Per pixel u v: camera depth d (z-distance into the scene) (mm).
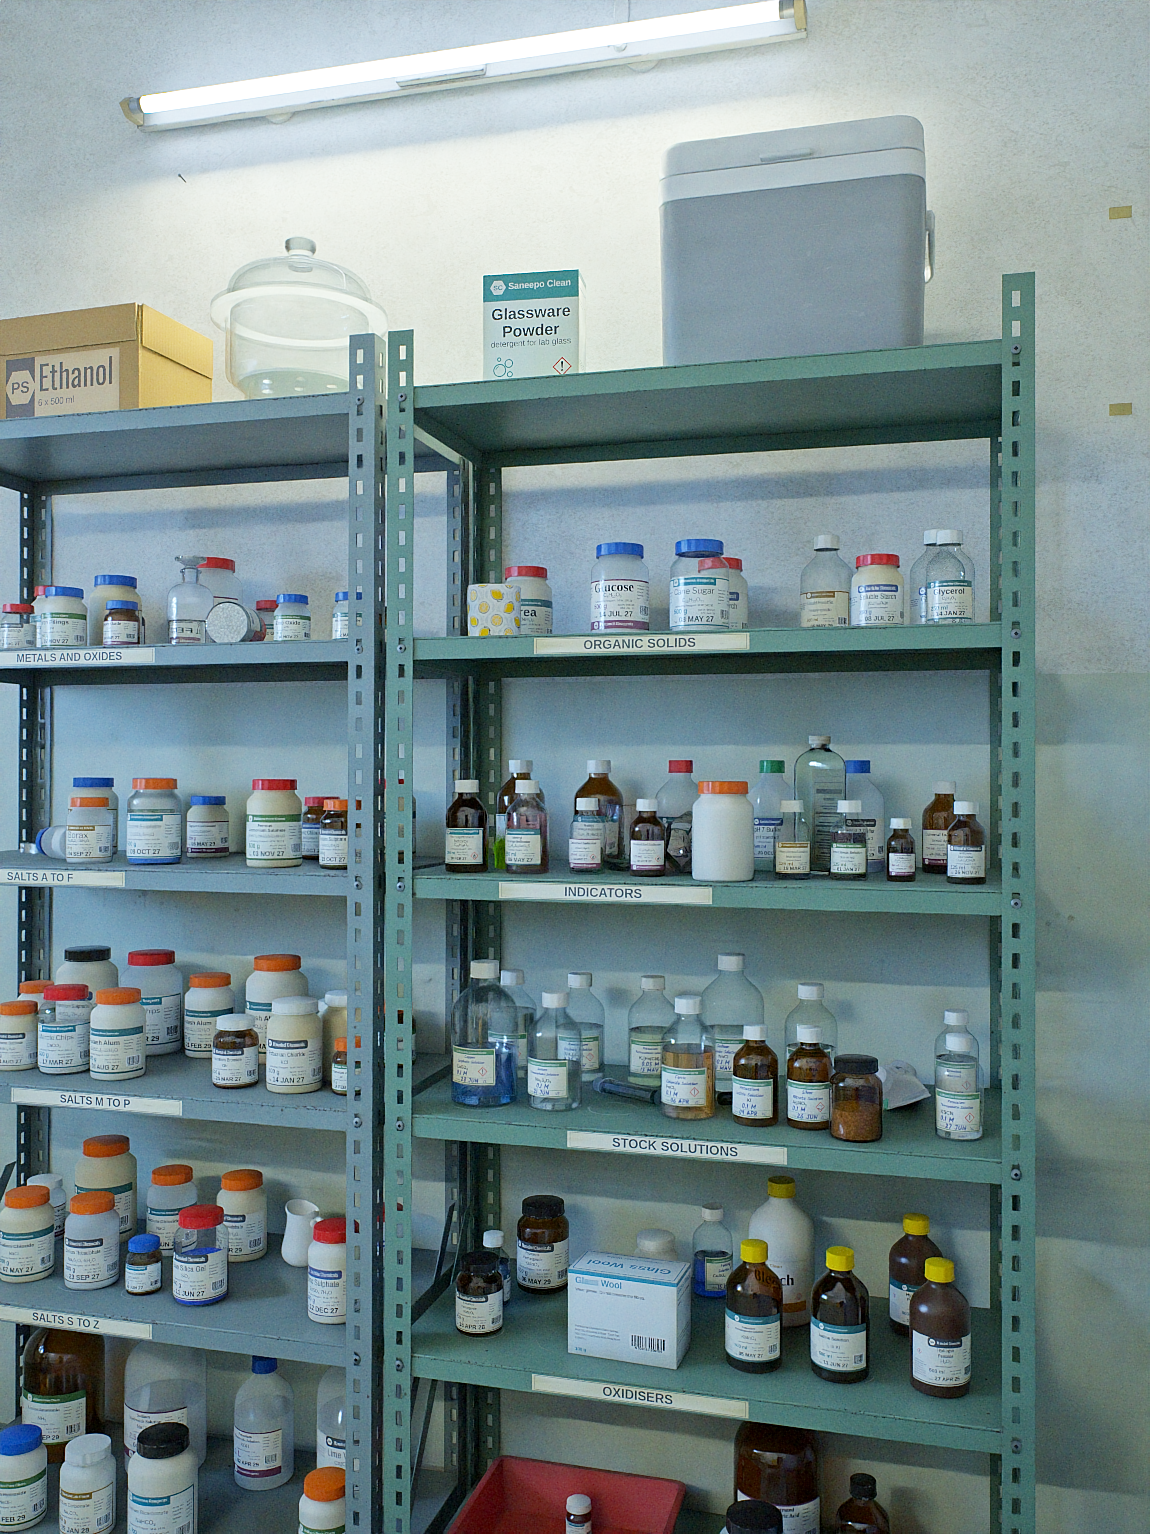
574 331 1995
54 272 2506
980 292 2059
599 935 2214
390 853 1884
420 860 2186
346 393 1911
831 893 1723
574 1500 2072
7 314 2533
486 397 1854
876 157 1779
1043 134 2036
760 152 1822
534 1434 2238
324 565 2353
